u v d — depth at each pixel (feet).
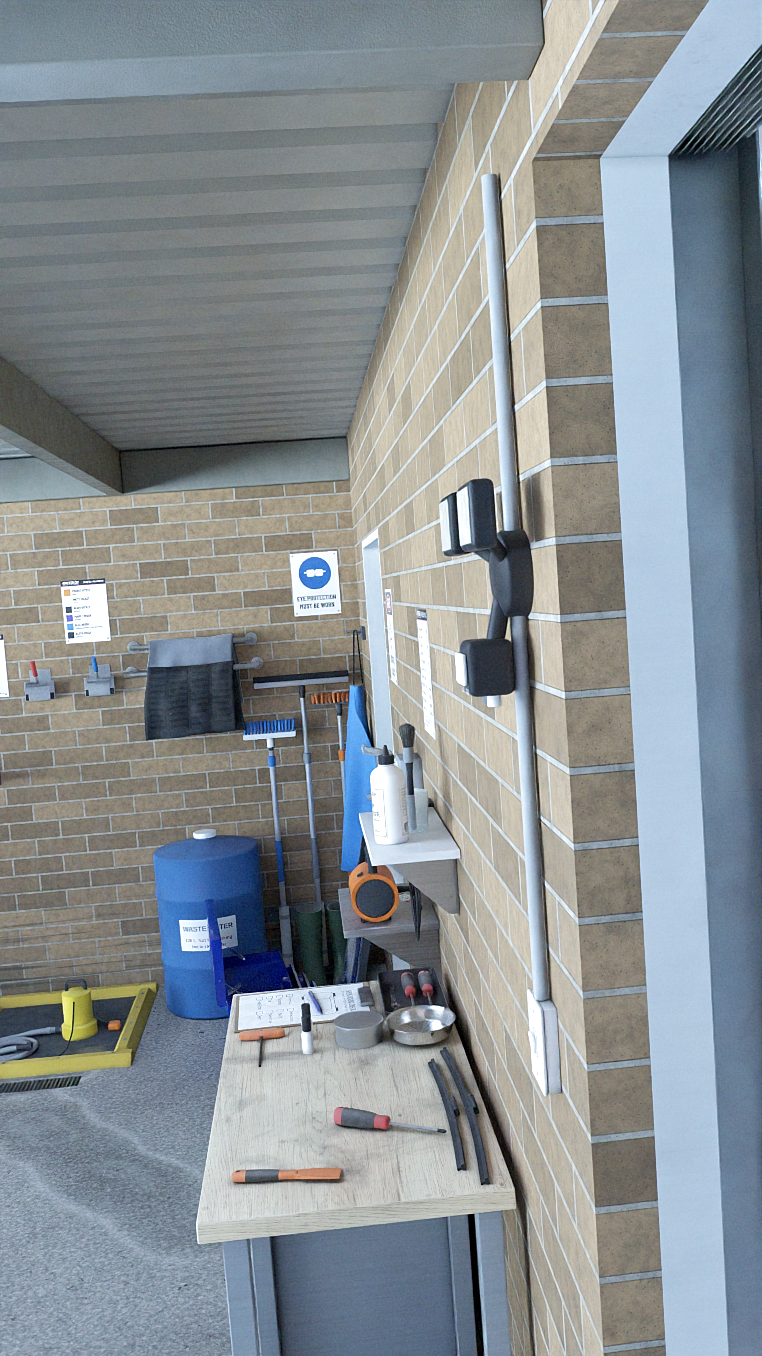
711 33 3.084
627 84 3.374
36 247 7.317
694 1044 4.226
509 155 4.301
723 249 4.200
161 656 17.278
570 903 4.263
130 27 3.532
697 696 4.145
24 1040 15.786
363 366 12.208
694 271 4.197
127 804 17.724
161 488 17.162
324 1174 5.976
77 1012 15.867
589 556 4.063
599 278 3.995
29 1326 9.553
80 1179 11.988
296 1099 6.964
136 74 3.636
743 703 4.330
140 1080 14.400
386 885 9.158
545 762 4.520
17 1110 13.773
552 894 4.584
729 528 4.277
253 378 12.244
